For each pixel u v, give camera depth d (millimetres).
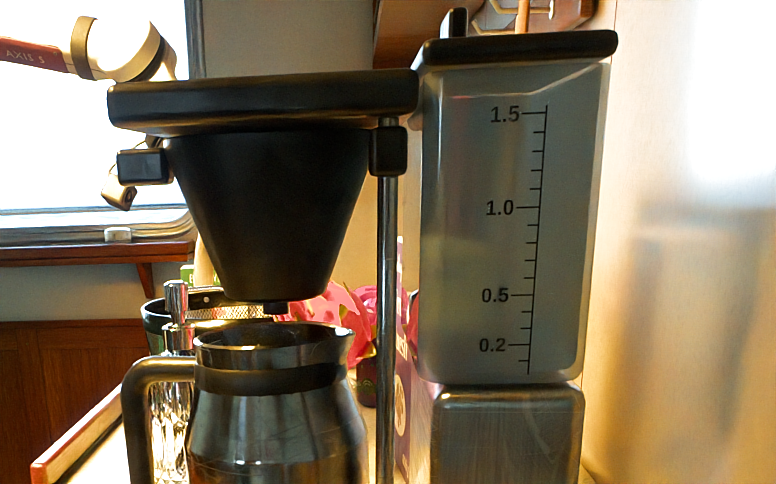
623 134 596
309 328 540
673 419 505
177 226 2000
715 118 445
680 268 493
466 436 428
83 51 746
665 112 516
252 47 1856
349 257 1993
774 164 383
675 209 501
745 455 412
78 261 1951
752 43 404
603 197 644
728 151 430
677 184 497
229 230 450
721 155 438
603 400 646
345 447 489
